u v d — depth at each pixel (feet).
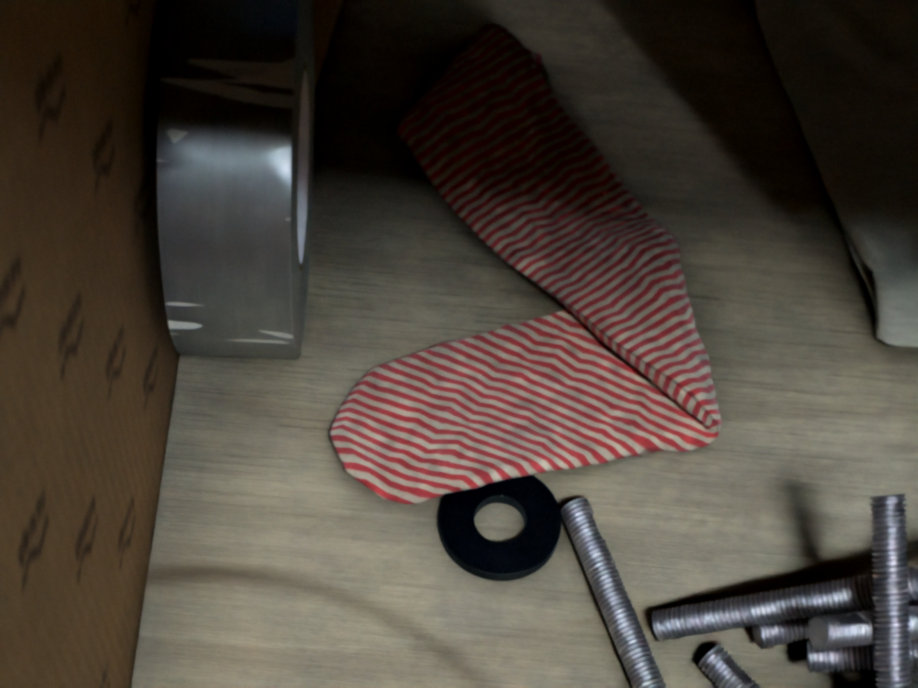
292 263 1.843
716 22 2.458
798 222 2.303
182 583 2.009
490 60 2.291
